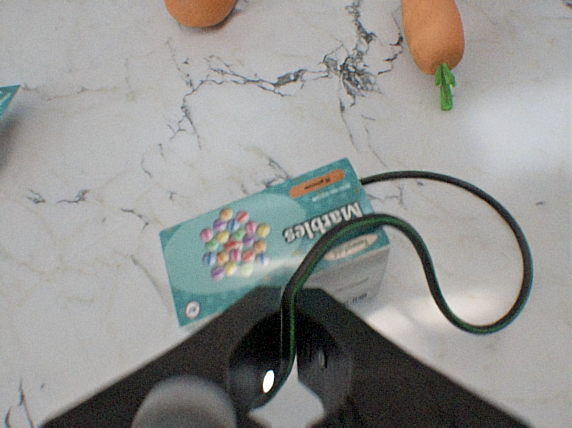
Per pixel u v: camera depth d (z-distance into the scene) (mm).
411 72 302
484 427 67
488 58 296
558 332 215
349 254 149
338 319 112
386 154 277
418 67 290
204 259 158
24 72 377
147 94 337
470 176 260
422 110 287
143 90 340
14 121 352
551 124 266
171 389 59
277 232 157
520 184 252
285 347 133
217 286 152
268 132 300
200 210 283
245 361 103
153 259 273
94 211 297
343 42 325
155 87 339
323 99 305
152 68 349
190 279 155
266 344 116
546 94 276
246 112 312
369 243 150
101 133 328
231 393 95
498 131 270
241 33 349
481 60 296
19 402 247
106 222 291
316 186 163
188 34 360
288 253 153
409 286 238
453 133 275
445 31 265
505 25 306
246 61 334
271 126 302
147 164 307
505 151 263
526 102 276
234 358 96
